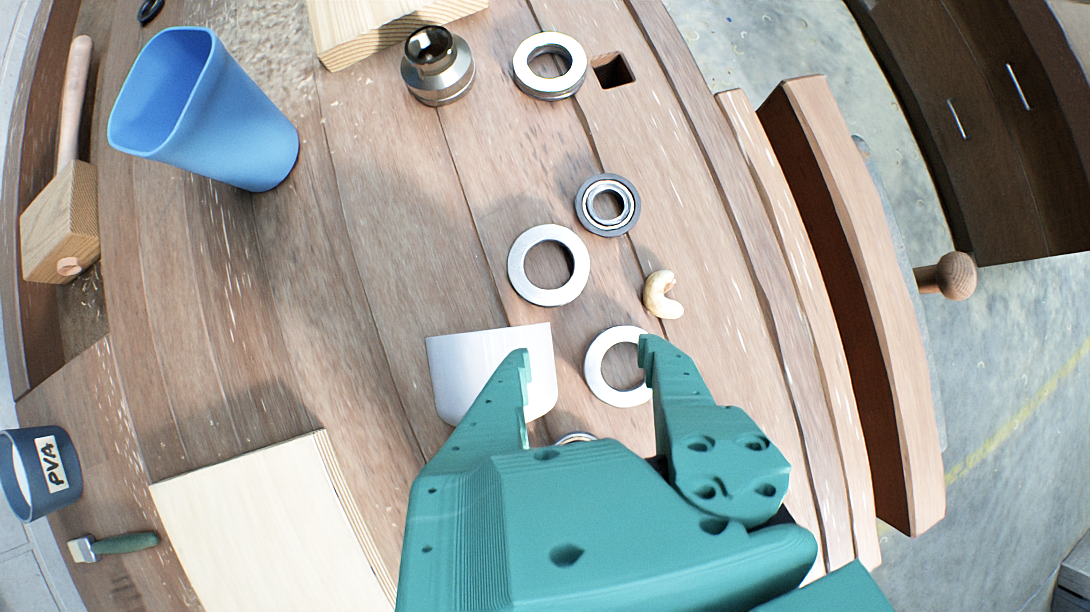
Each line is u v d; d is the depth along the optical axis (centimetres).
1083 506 109.8
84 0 28.7
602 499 6.0
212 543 20.0
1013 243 84.7
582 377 22.3
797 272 22.7
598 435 22.2
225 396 22.1
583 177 22.7
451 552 5.9
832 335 22.6
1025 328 112.0
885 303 22.7
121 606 21.2
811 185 24.8
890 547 109.0
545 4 23.0
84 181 23.2
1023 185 75.2
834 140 23.0
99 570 21.3
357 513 21.5
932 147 109.1
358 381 22.2
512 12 23.0
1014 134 72.2
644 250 22.6
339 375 22.2
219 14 22.9
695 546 5.1
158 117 15.2
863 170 22.9
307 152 22.6
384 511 22.0
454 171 22.6
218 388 22.1
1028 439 110.6
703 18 113.9
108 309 22.1
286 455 20.2
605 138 22.7
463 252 22.5
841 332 26.9
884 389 23.5
